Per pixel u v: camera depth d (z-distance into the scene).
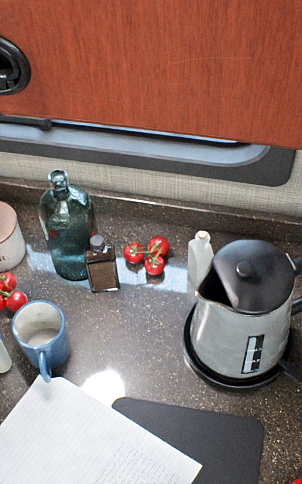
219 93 0.443
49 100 0.484
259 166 0.982
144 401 0.958
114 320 1.043
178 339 1.019
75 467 0.905
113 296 1.069
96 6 0.399
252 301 0.805
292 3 0.367
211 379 0.954
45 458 0.914
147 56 0.427
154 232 1.140
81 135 1.047
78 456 0.914
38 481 0.894
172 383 0.976
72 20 0.413
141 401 0.958
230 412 0.945
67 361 1.004
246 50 0.405
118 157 1.035
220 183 1.052
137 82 0.450
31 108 0.496
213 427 0.929
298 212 1.073
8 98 0.491
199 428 0.930
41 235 1.146
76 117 0.495
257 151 0.974
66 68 0.452
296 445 0.910
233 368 0.919
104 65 0.442
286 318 0.858
